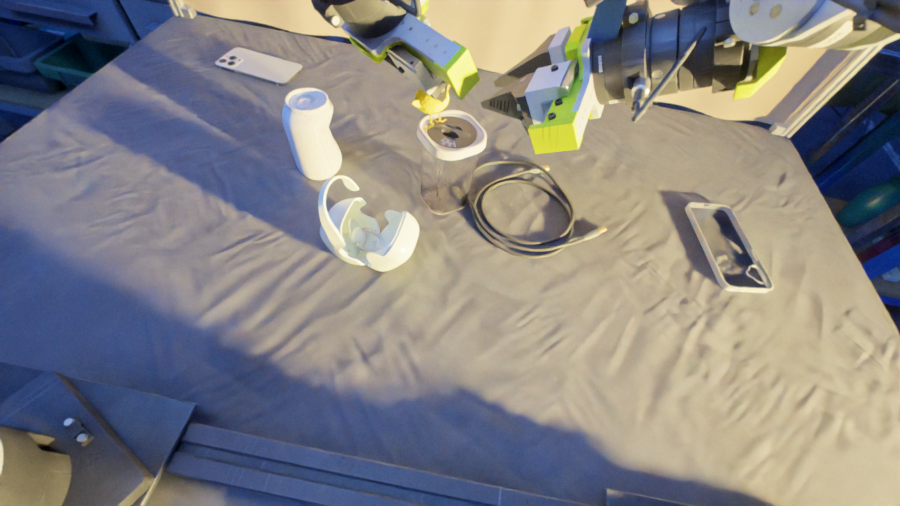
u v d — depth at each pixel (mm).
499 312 468
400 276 482
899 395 463
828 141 1312
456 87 272
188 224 492
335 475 324
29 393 308
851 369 477
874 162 2120
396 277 481
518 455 379
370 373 409
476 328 453
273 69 694
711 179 665
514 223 555
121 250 460
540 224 559
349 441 369
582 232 559
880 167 2098
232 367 397
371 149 611
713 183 659
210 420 366
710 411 426
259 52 735
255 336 418
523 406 407
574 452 386
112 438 298
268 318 431
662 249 558
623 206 601
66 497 273
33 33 1336
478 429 389
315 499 307
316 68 725
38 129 558
